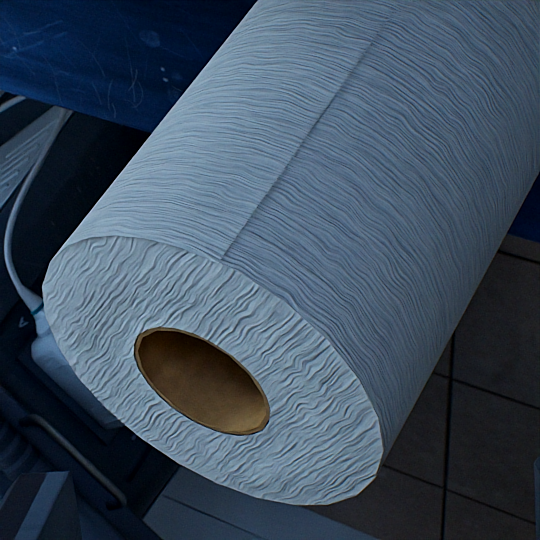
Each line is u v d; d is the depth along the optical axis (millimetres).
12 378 1379
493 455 1998
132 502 1418
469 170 383
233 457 407
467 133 385
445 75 388
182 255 345
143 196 363
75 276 380
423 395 1986
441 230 371
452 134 381
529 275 1676
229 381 410
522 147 407
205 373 411
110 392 420
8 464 1071
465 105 387
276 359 354
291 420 374
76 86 649
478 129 389
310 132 367
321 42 390
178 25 578
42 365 1402
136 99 630
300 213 350
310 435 372
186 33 579
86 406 1414
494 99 396
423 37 393
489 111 394
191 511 2474
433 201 371
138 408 417
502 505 2081
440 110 382
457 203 378
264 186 353
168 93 614
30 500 170
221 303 348
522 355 1795
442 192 374
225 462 411
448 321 383
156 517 2479
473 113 389
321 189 356
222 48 420
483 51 399
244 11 550
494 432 1955
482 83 394
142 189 367
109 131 1523
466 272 386
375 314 349
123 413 425
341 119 370
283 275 339
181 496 2504
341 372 343
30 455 1075
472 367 1873
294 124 368
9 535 159
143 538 1244
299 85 378
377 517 2321
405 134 373
